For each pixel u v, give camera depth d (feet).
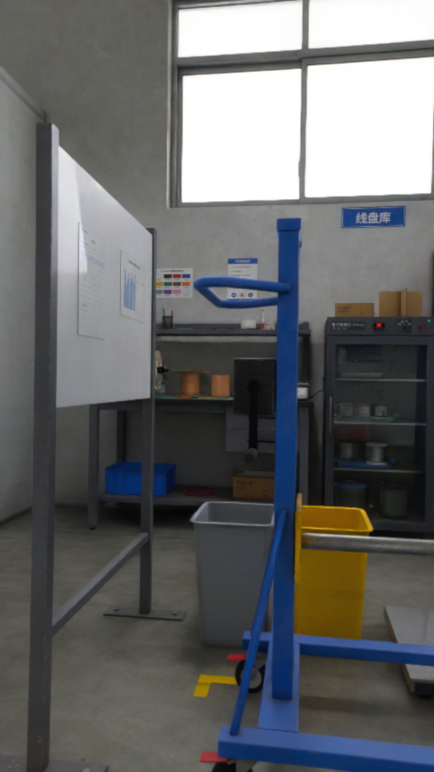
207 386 13.627
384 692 5.889
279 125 13.891
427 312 12.927
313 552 6.568
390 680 6.124
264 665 5.824
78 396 5.196
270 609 7.925
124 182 13.881
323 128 13.644
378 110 13.469
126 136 13.867
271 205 13.396
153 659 6.480
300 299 13.314
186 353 13.693
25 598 8.214
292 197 13.856
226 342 13.559
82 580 8.954
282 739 4.207
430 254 12.912
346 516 7.565
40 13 14.145
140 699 5.683
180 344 13.712
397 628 6.833
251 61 13.850
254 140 13.975
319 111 13.655
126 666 6.319
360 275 13.124
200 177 14.164
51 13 14.107
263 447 11.409
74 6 14.026
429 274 12.917
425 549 4.796
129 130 13.856
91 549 10.567
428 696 5.787
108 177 13.935
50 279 4.547
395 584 8.998
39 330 4.561
